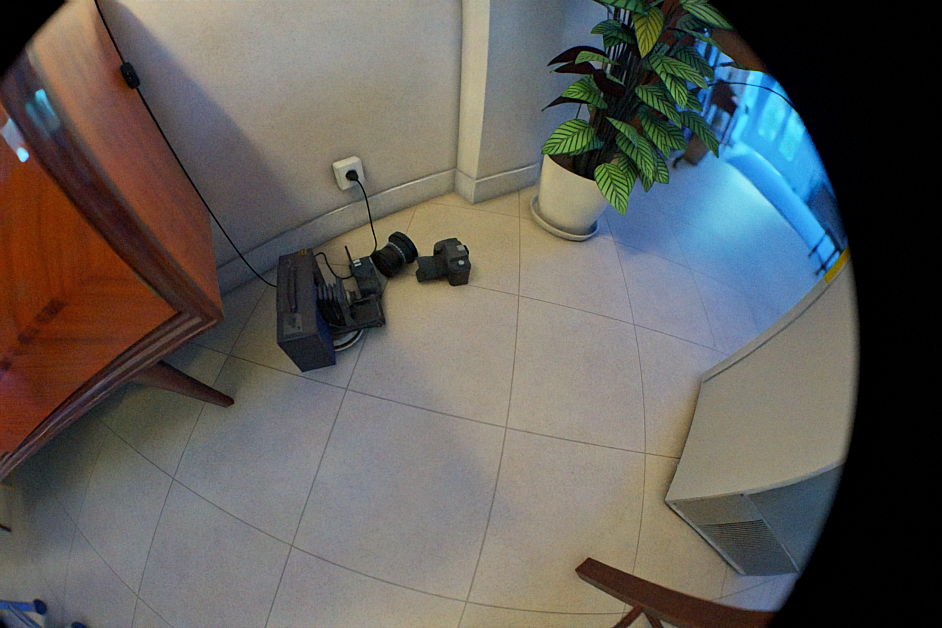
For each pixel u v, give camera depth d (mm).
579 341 704
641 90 382
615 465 539
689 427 537
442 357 725
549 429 607
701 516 364
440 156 916
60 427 382
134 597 452
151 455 661
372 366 733
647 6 182
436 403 670
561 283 802
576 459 564
